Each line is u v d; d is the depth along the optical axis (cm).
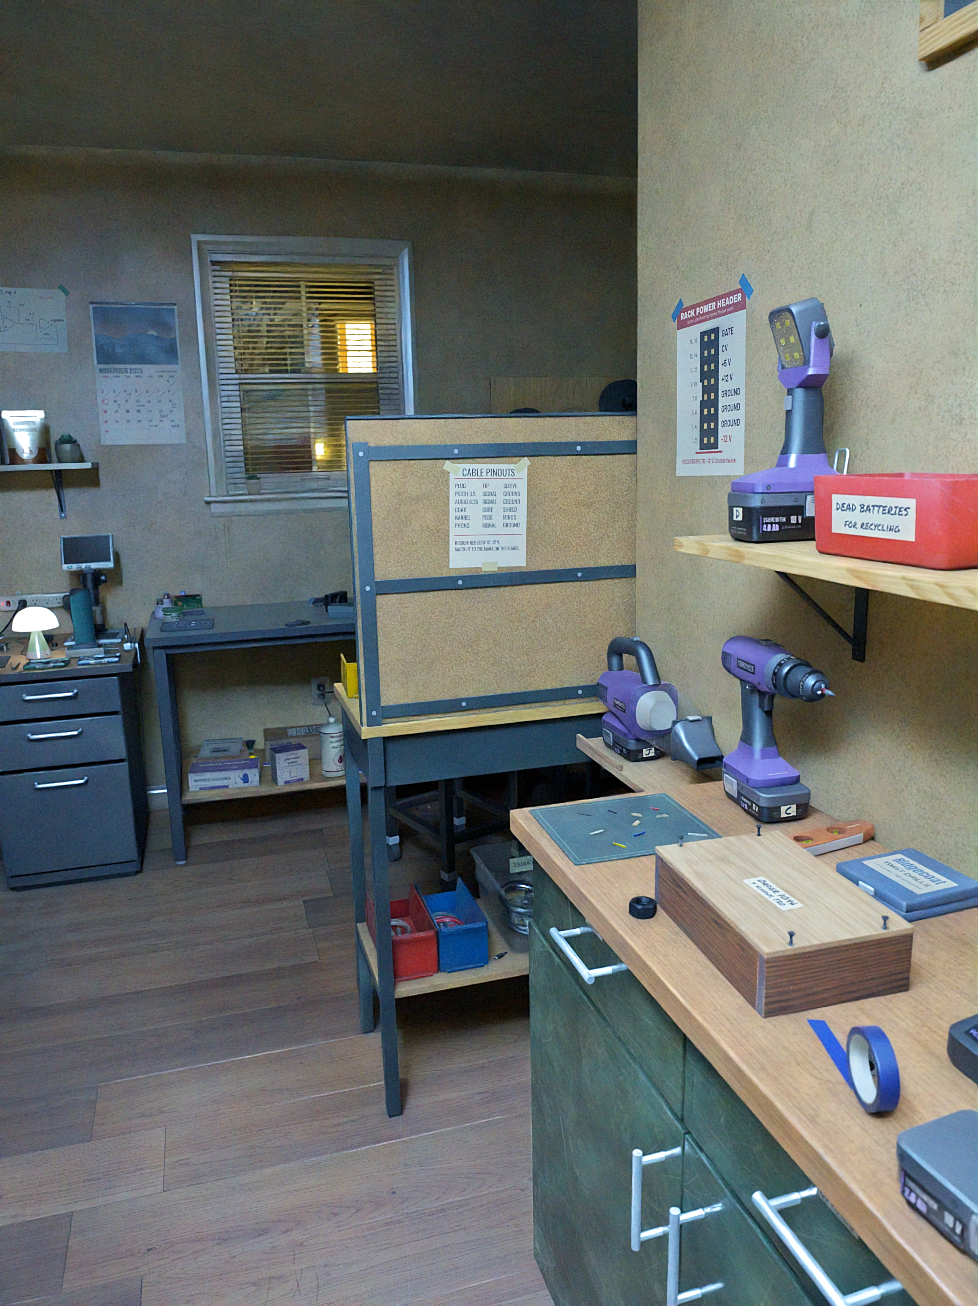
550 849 120.7
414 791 388.7
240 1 222.8
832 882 94.9
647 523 178.3
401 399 375.0
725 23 138.8
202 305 343.8
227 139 321.7
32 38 237.5
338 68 264.8
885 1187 63.8
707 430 154.4
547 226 376.1
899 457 112.7
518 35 246.5
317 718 387.3
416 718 180.2
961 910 101.7
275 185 344.4
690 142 151.5
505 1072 210.6
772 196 132.0
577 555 183.4
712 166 146.0
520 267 376.2
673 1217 89.6
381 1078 209.6
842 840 117.8
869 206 113.5
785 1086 74.5
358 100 289.8
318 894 299.3
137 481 350.2
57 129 304.9
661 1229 100.5
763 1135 79.3
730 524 119.9
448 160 353.4
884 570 89.2
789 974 83.2
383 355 378.6
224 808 374.8
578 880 111.8
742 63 135.7
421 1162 184.0
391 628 175.4
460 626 179.3
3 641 337.1
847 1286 69.2
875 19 109.3
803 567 100.0
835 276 120.8
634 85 283.1
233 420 363.5
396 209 358.3
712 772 162.5
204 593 365.0
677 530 167.3
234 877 312.7
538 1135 141.8
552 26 241.5
